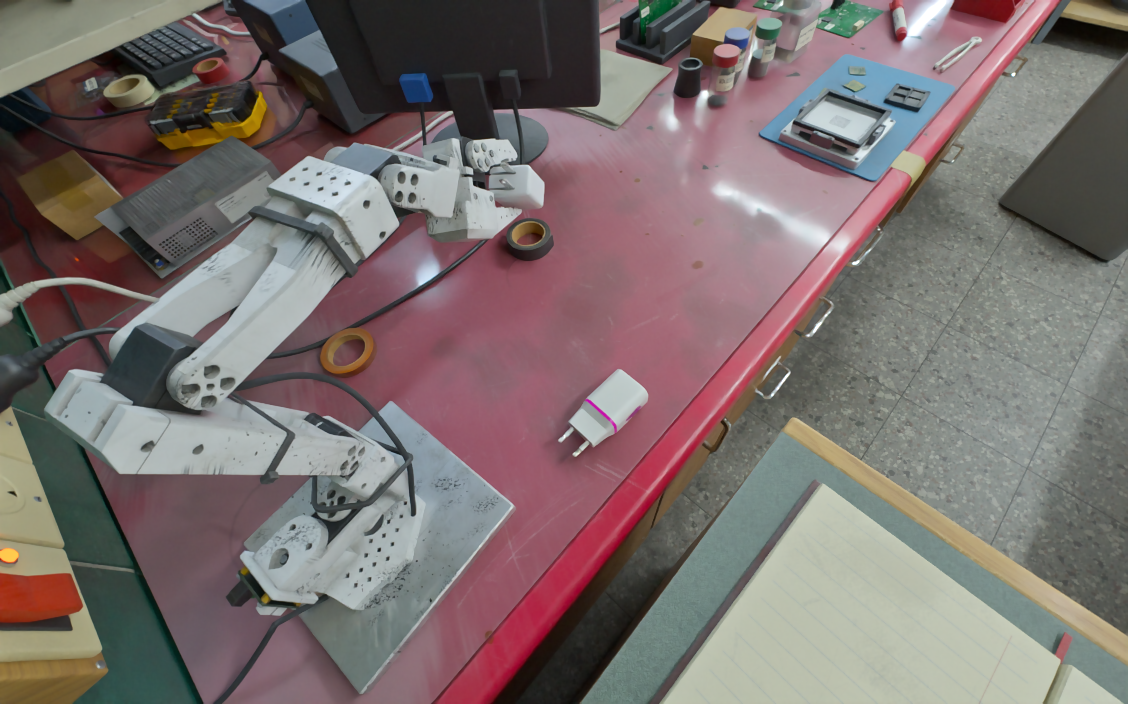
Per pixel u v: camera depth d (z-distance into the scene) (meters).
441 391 0.479
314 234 0.219
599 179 0.630
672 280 0.529
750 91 0.705
